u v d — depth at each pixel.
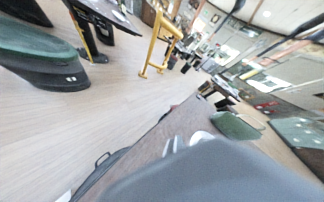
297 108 4.681
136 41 2.749
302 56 4.184
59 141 0.678
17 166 0.598
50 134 0.686
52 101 0.800
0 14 1.144
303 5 2.985
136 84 1.426
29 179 0.585
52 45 0.675
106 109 0.926
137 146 0.285
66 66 0.716
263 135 2.845
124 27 1.002
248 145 0.676
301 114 4.504
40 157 0.626
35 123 0.698
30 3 1.183
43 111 0.746
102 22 0.886
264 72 4.733
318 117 4.164
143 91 1.401
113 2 1.228
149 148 0.299
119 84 1.238
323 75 4.158
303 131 3.250
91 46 1.220
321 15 2.426
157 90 1.624
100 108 0.906
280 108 4.909
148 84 1.601
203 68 6.434
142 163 0.266
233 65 5.374
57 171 0.615
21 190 0.568
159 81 1.887
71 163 0.643
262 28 4.471
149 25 5.583
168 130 0.387
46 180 0.594
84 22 1.051
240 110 3.638
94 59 1.302
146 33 4.121
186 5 6.144
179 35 1.200
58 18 1.522
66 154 0.656
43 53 0.618
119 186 0.050
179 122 0.458
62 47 0.703
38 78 0.724
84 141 0.715
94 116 0.839
